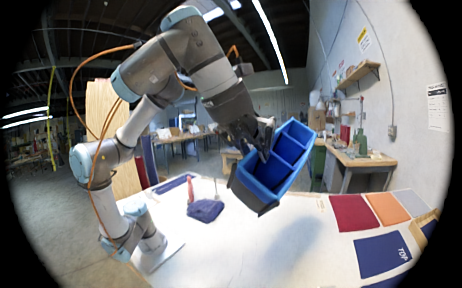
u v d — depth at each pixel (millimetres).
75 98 5763
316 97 3353
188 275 225
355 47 827
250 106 187
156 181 1118
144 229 263
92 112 462
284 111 7414
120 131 224
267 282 193
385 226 151
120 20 1935
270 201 186
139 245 265
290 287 154
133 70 116
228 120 183
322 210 459
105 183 162
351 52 982
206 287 187
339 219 344
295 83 6843
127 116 688
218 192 784
